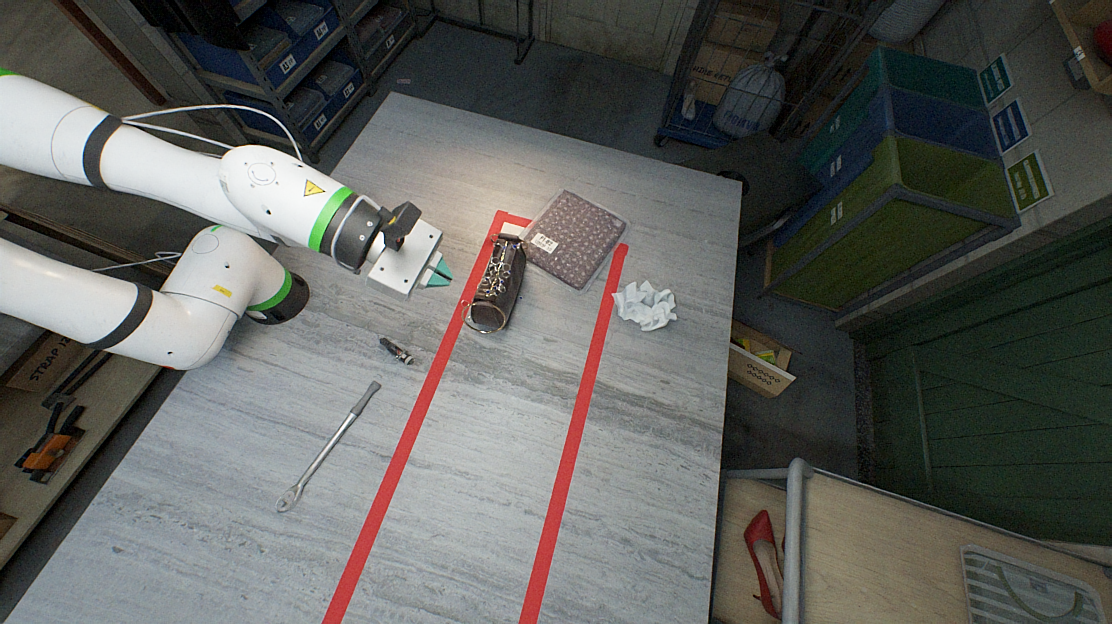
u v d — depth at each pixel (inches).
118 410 57.55
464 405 35.96
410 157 48.51
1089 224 46.14
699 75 92.98
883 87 61.24
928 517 33.39
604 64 112.83
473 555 30.97
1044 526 43.94
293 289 37.41
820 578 30.81
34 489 52.57
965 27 71.00
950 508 53.99
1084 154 46.26
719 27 85.17
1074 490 43.05
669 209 48.03
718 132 93.79
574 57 113.19
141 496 31.00
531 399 36.66
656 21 102.27
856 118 68.20
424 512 32.00
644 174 50.26
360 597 29.29
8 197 79.14
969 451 54.62
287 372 36.04
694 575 31.52
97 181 20.49
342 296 39.74
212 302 29.31
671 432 36.32
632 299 40.64
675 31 102.44
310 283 40.09
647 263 44.32
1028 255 51.61
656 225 46.79
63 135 19.21
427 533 31.38
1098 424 42.84
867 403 73.92
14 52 96.99
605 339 39.88
